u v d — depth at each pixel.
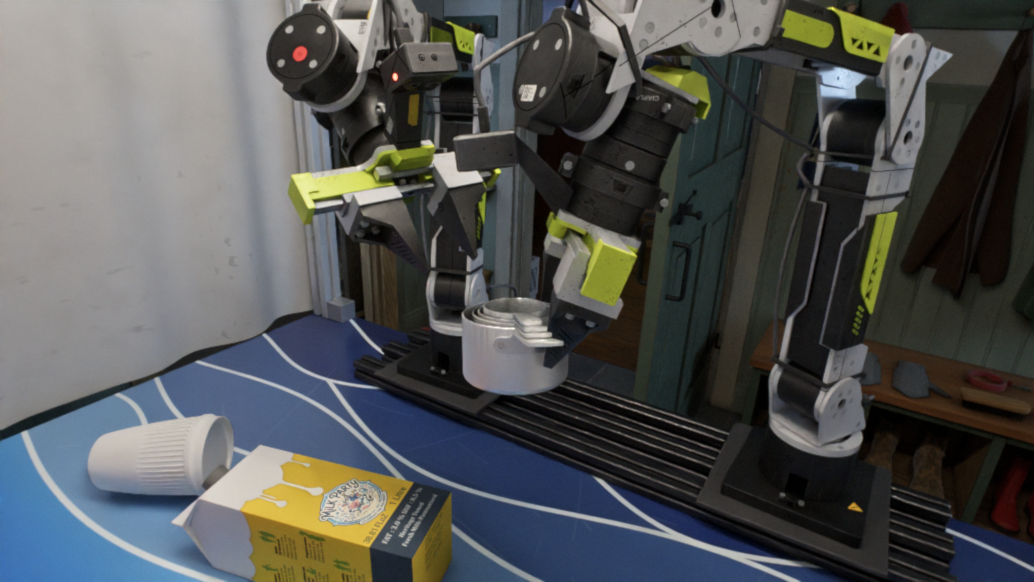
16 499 0.644
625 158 0.378
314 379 0.918
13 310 0.748
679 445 0.738
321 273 1.101
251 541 0.538
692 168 1.475
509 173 2.717
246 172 0.975
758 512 0.619
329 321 1.122
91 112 0.761
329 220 1.084
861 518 0.593
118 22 0.779
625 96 0.350
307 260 1.135
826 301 0.551
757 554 0.611
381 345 1.035
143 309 0.881
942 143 1.807
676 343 1.731
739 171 2.071
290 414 0.825
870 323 2.073
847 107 0.503
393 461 0.737
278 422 0.806
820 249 0.548
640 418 0.810
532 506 0.670
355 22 0.474
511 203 2.760
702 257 1.789
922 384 1.772
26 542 0.587
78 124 0.752
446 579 0.570
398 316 2.905
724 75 1.544
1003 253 1.751
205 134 0.900
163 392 0.866
